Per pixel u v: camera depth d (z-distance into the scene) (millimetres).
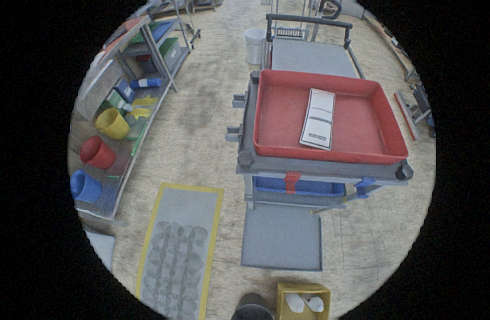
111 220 1054
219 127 1657
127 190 1355
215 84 1964
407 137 1579
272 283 1039
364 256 1090
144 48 1522
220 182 1386
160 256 1114
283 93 560
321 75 514
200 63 2185
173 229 1208
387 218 1210
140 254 1116
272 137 476
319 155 404
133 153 1275
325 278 1039
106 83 912
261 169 434
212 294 1006
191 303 970
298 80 541
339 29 2717
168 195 1334
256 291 1016
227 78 2012
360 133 479
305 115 513
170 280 1038
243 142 474
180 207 1288
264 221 1079
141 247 1141
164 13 3315
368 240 1142
